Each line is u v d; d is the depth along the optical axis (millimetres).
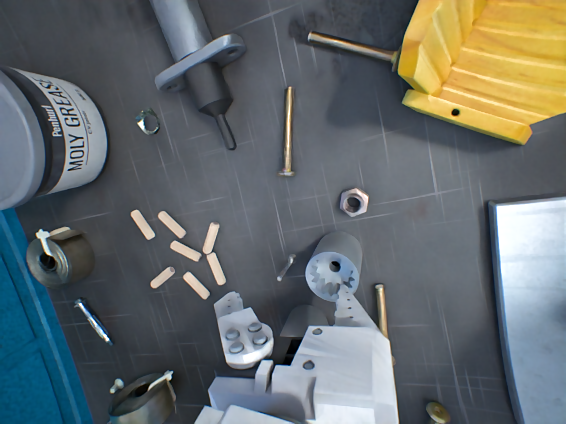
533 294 216
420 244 243
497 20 194
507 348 230
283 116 251
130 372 373
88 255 341
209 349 330
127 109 292
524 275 215
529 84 198
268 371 123
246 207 280
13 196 248
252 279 295
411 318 259
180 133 282
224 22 248
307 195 260
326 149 247
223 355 142
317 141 248
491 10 194
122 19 273
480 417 261
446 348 256
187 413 361
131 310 350
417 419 278
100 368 387
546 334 220
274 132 256
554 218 203
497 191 220
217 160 277
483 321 243
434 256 242
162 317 339
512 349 228
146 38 271
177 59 235
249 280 296
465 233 232
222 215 289
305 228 268
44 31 298
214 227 285
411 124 226
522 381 232
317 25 229
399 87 223
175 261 317
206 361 335
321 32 224
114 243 335
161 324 342
